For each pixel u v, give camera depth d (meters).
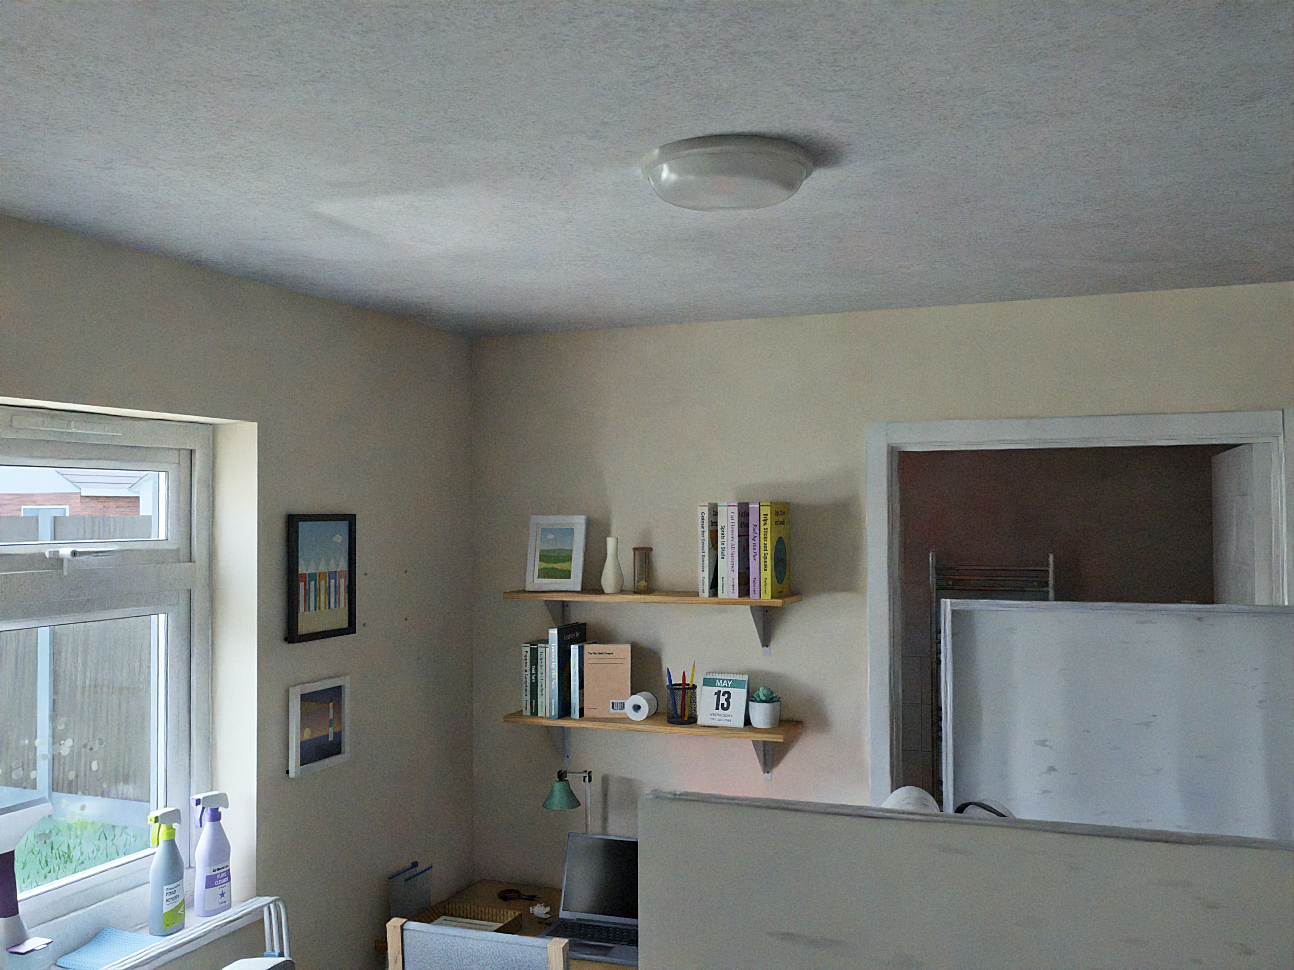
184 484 2.639
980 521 4.909
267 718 2.667
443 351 3.387
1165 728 2.270
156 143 1.665
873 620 3.056
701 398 3.261
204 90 1.458
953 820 0.692
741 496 3.212
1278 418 2.717
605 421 3.369
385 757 3.091
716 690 3.107
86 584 2.364
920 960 0.687
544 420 3.442
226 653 2.669
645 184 1.888
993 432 2.954
